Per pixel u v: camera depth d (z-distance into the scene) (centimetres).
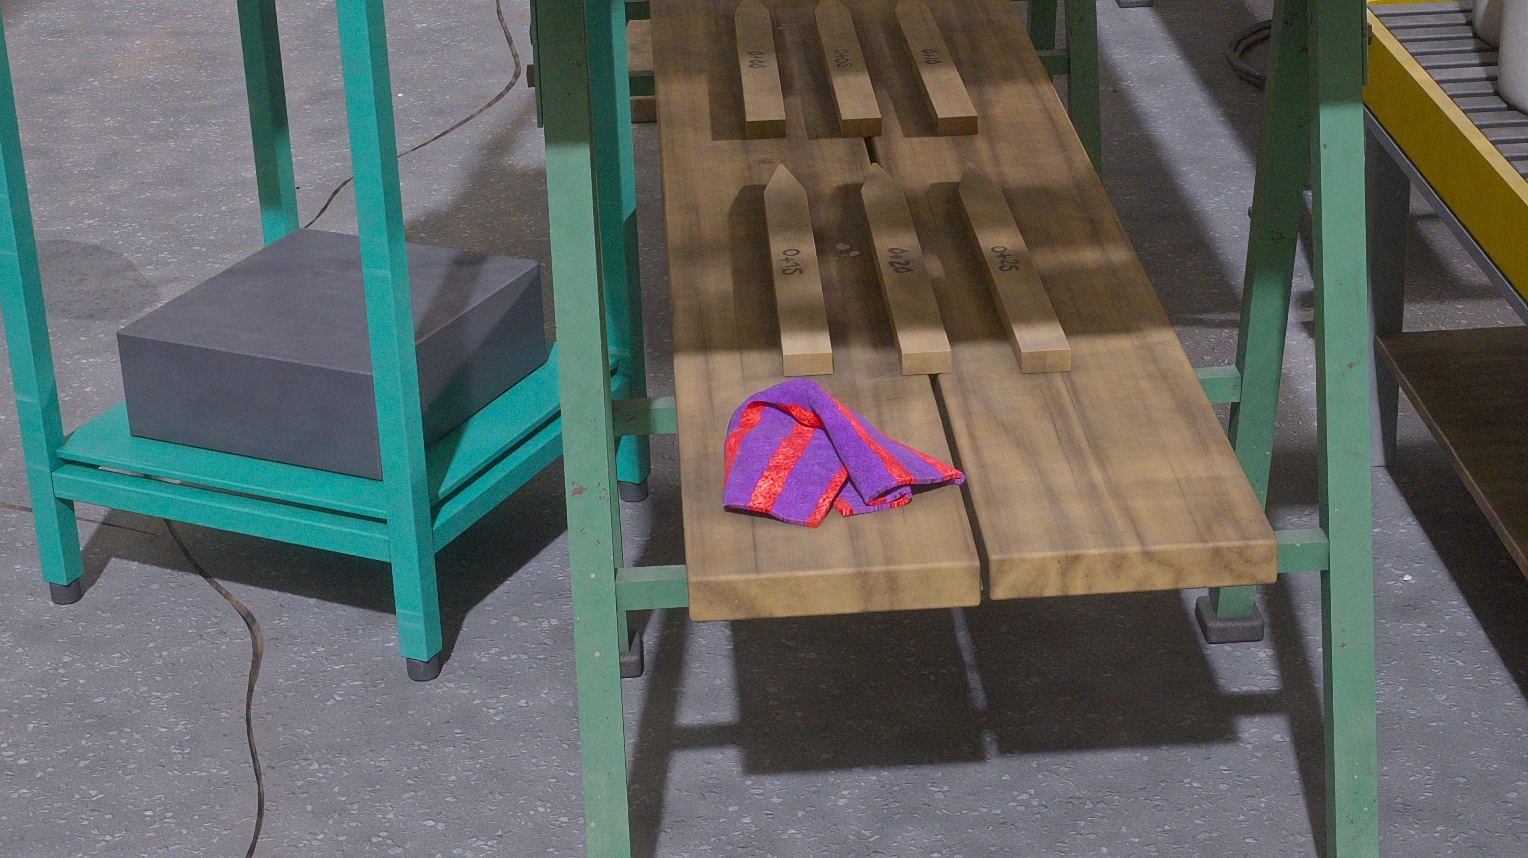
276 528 244.5
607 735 201.1
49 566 258.2
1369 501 201.2
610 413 226.5
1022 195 259.5
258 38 273.3
